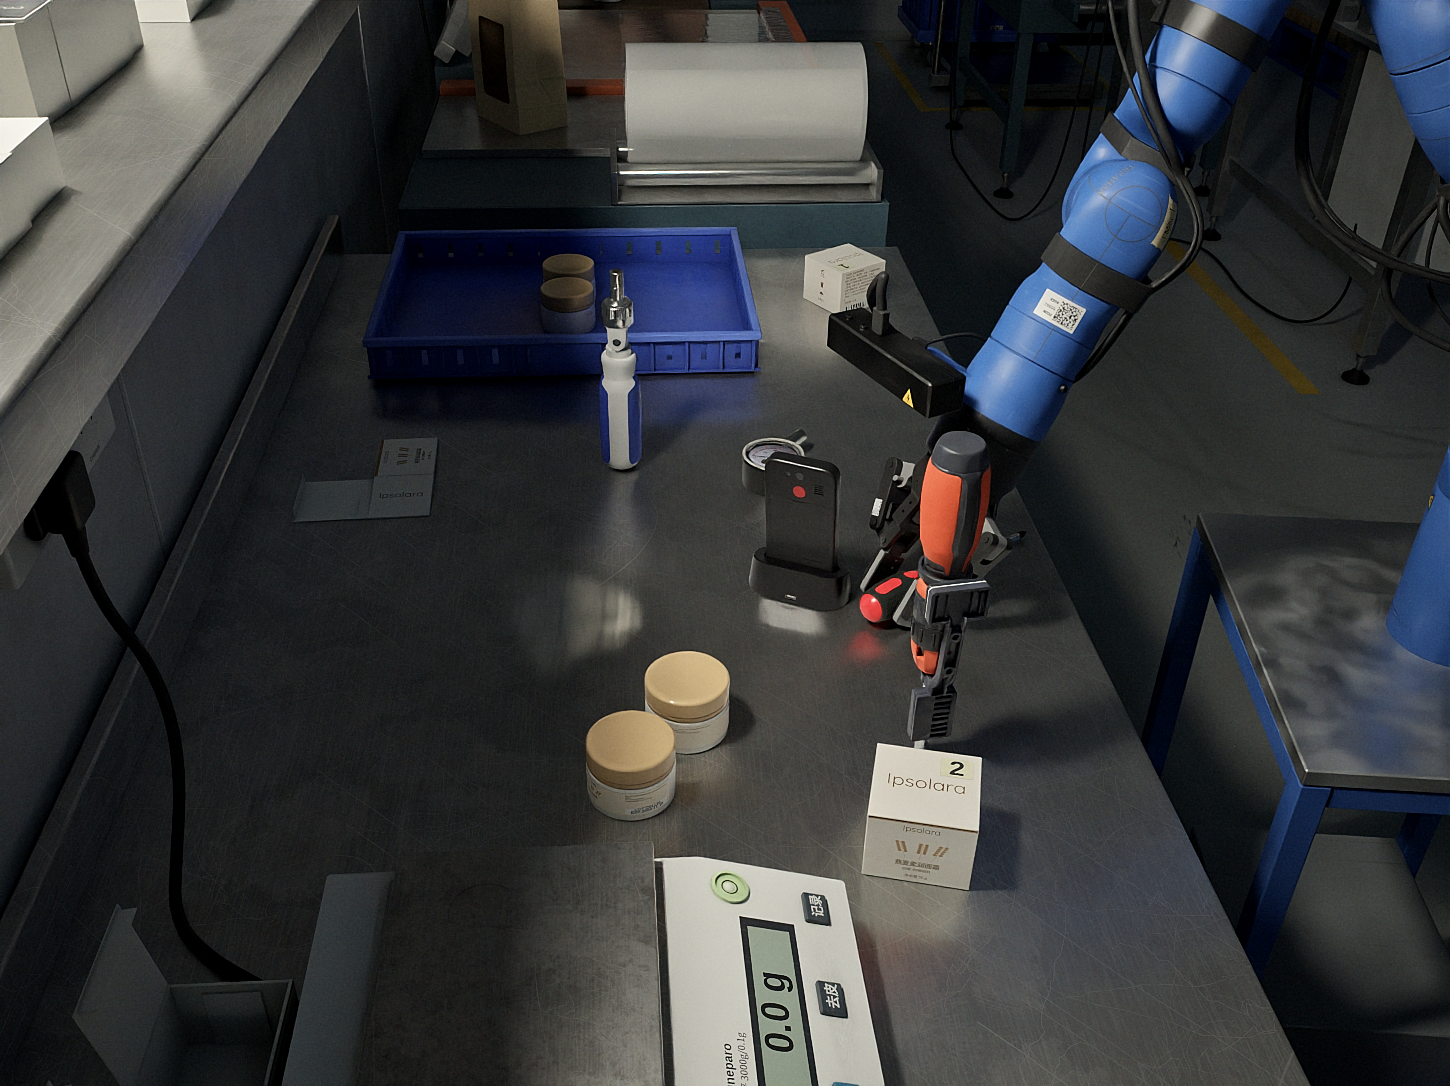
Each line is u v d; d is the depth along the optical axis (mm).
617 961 677
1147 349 3186
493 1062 627
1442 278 992
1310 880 1393
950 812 803
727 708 919
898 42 5600
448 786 886
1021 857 844
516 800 877
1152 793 893
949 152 4398
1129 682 2158
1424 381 3072
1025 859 842
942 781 825
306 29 685
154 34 647
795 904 750
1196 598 1327
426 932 689
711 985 685
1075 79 4872
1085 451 2776
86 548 747
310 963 691
